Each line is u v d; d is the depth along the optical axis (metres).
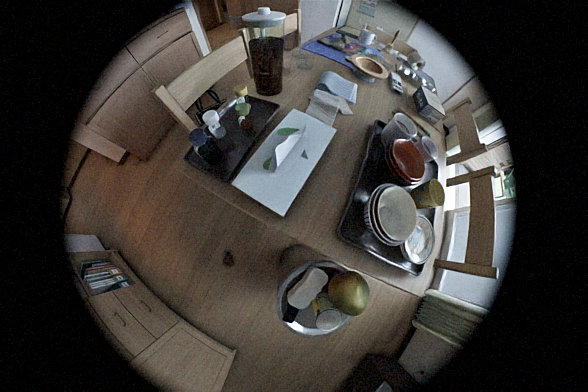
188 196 1.053
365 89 0.421
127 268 0.847
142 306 0.634
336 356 0.823
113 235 0.920
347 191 0.327
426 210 0.323
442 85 1.007
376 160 0.344
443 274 0.910
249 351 0.812
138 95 0.679
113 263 0.783
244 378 0.737
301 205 0.315
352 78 0.433
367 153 0.324
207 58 0.289
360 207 0.314
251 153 0.336
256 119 0.353
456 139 1.152
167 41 0.579
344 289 0.317
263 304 0.915
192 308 0.864
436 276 0.968
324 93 0.376
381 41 0.581
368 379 0.611
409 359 0.664
